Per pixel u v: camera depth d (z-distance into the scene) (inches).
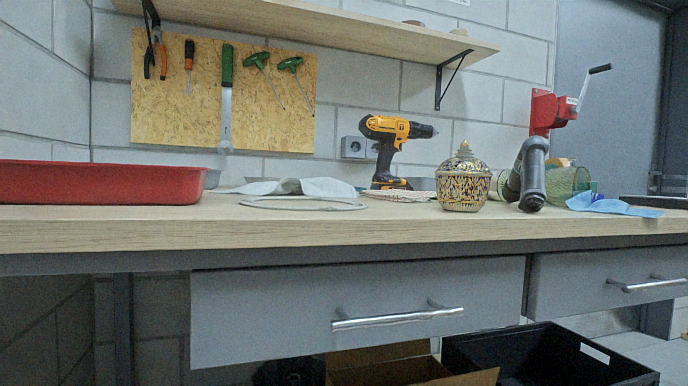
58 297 29.81
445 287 16.91
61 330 30.32
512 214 18.21
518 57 54.16
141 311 38.83
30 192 13.22
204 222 11.85
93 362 37.32
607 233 18.99
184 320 40.48
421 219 14.78
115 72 36.14
